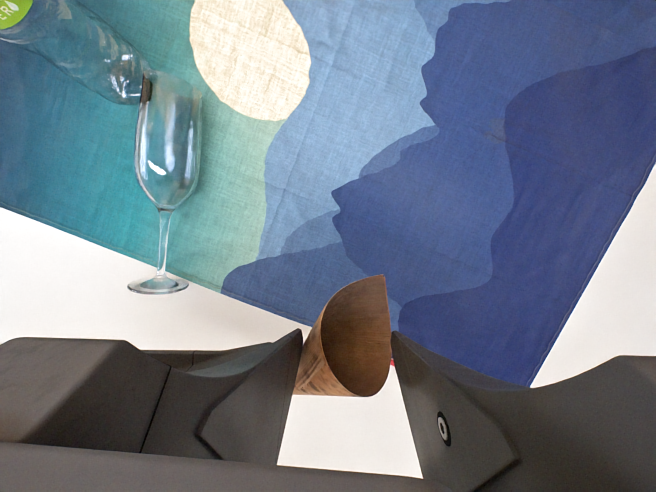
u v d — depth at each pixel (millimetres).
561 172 271
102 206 281
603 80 259
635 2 249
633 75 258
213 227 283
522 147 268
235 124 268
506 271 285
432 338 297
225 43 258
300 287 291
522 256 283
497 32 254
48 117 270
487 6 251
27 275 294
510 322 293
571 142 267
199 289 293
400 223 280
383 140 269
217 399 54
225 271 289
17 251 290
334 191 276
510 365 300
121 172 276
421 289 289
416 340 297
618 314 291
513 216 277
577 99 261
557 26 253
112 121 270
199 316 298
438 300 291
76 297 296
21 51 262
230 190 277
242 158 273
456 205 277
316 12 254
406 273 287
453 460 63
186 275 290
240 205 279
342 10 253
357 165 272
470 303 291
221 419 54
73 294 296
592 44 254
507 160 269
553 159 269
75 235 286
